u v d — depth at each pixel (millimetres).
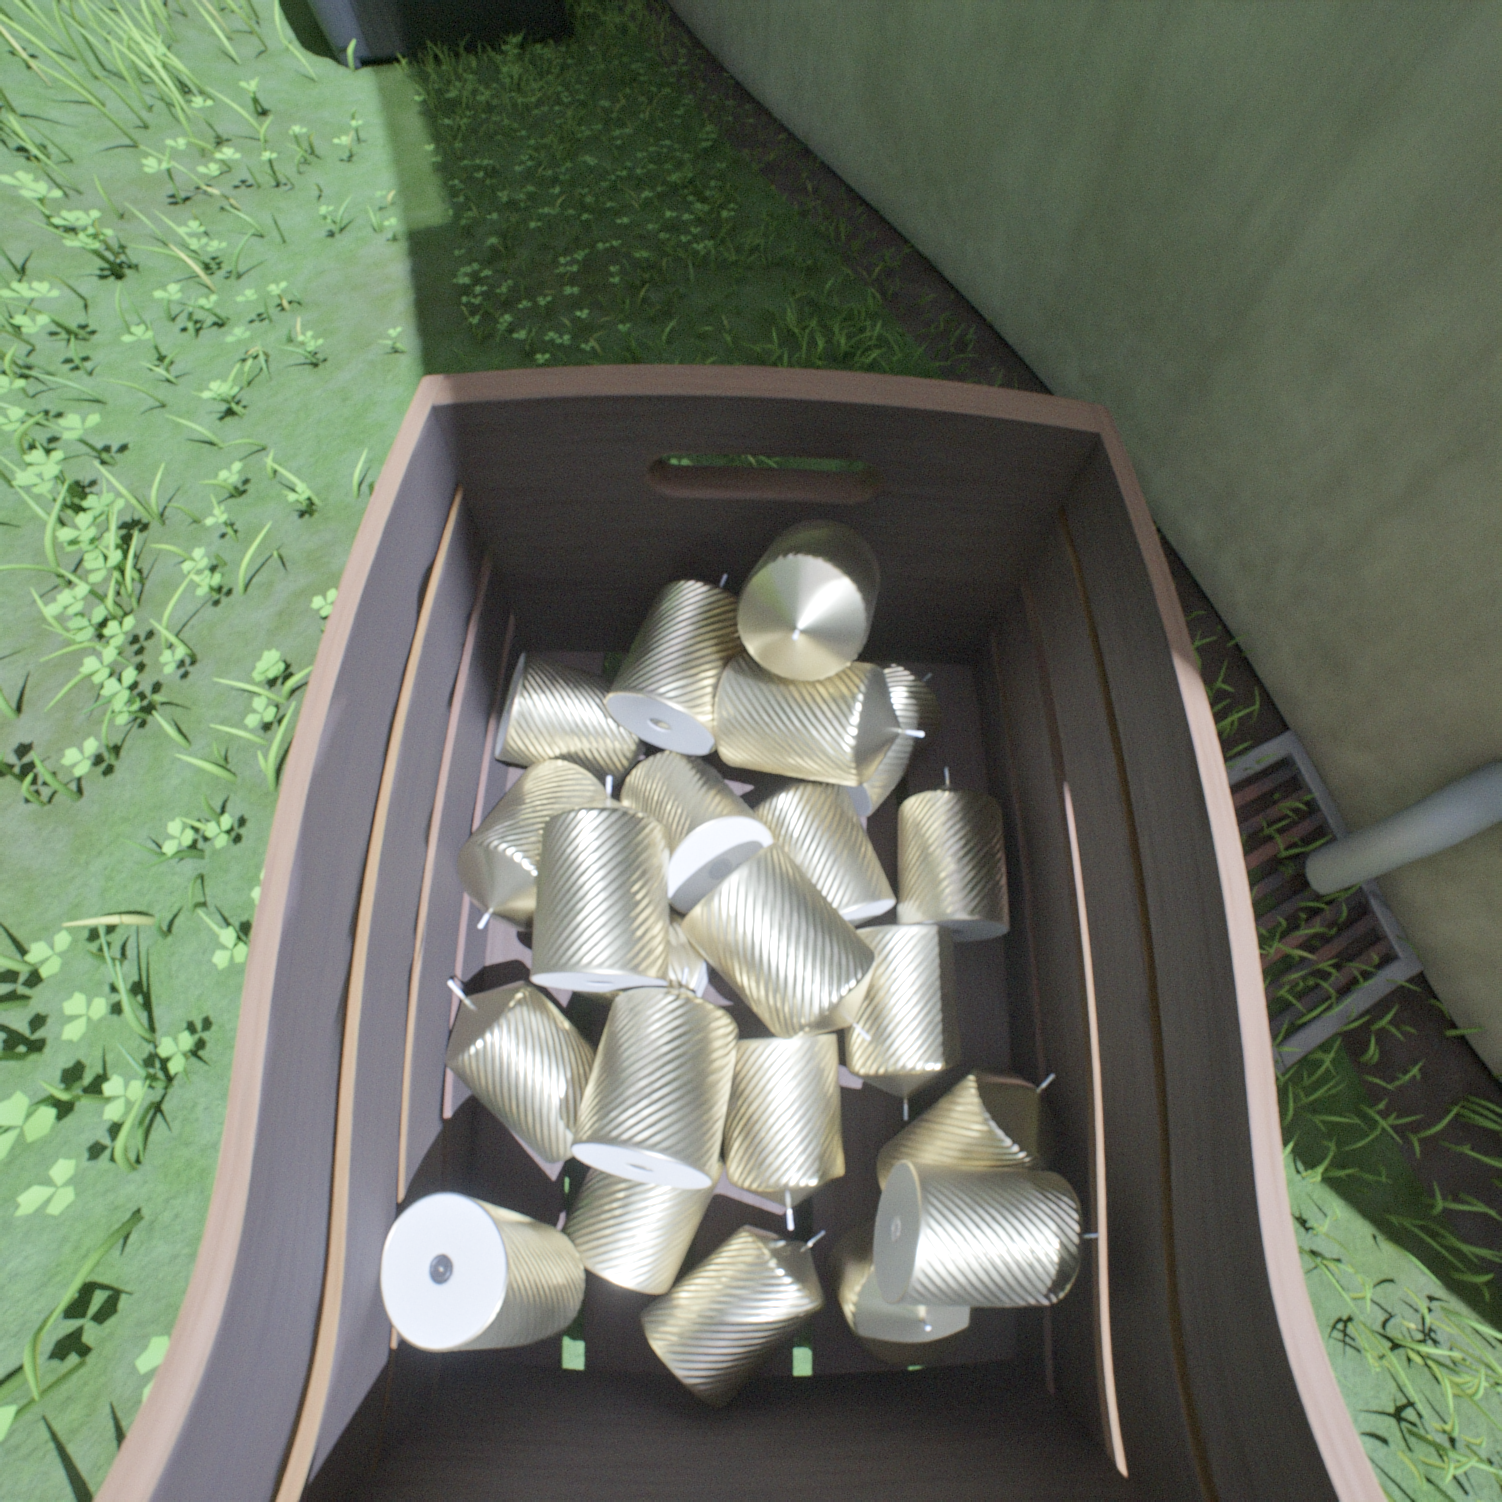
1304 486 524
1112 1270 284
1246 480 583
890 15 760
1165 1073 279
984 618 502
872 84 840
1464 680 445
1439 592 444
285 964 225
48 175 897
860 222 938
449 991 389
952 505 399
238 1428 183
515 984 389
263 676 555
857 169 964
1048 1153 338
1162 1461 235
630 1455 269
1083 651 372
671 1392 333
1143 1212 269
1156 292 588
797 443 361
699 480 400
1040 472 371
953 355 807
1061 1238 279
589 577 464
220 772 538
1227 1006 236
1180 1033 264
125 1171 418
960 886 420
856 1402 323
